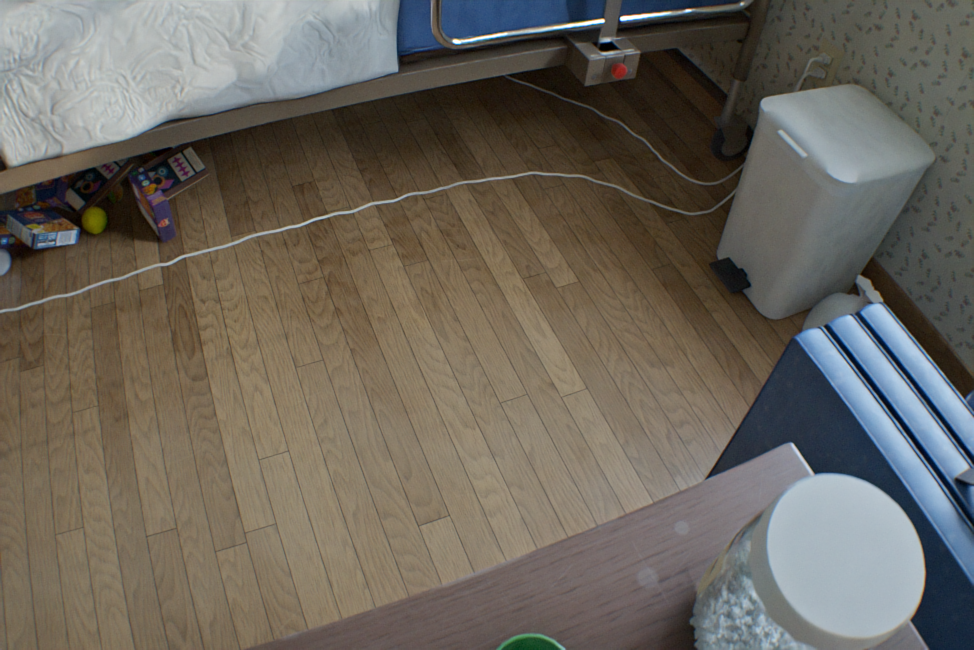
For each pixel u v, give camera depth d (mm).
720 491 410
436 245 1650
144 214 1630
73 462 1249
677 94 2104
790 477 417
